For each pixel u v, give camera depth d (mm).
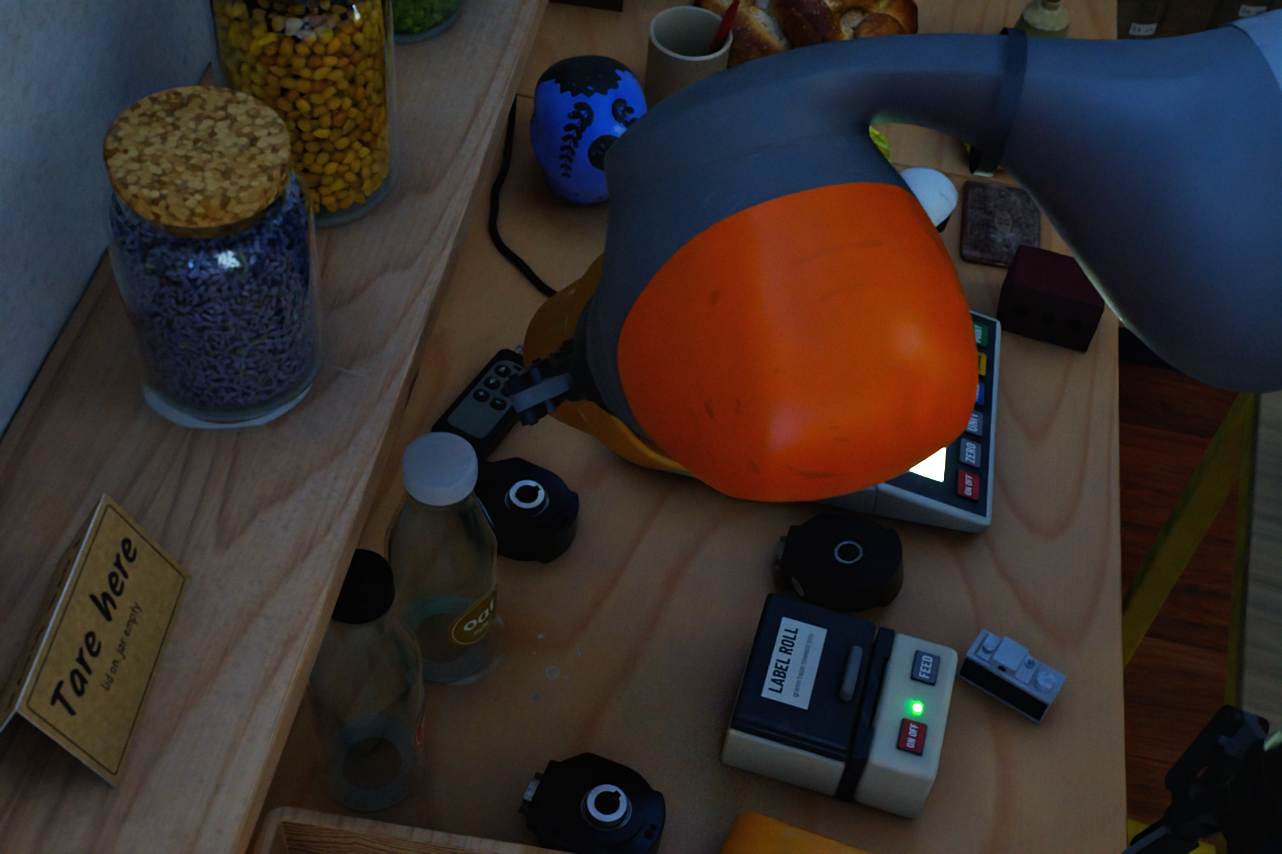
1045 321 1337
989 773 1094
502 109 839
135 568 616
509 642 1126
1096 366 1337
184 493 670
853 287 561
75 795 585
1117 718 1130
